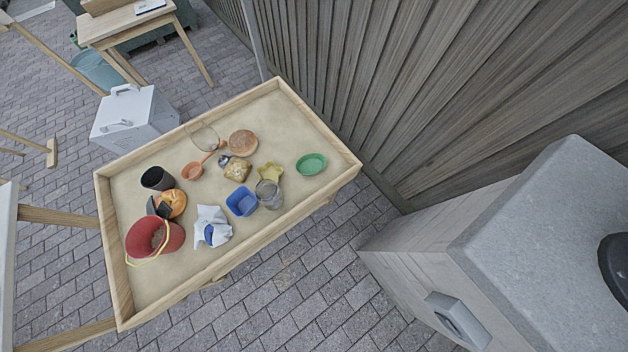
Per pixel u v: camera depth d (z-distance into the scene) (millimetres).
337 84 970
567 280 239
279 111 780
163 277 554
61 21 2593
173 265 566
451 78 503
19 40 2456
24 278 1084
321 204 1007
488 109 464
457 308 382
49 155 1454
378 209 1142
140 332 936
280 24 1123
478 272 263
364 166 1200
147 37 1949
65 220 656
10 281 425
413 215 839
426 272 459
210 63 1876
